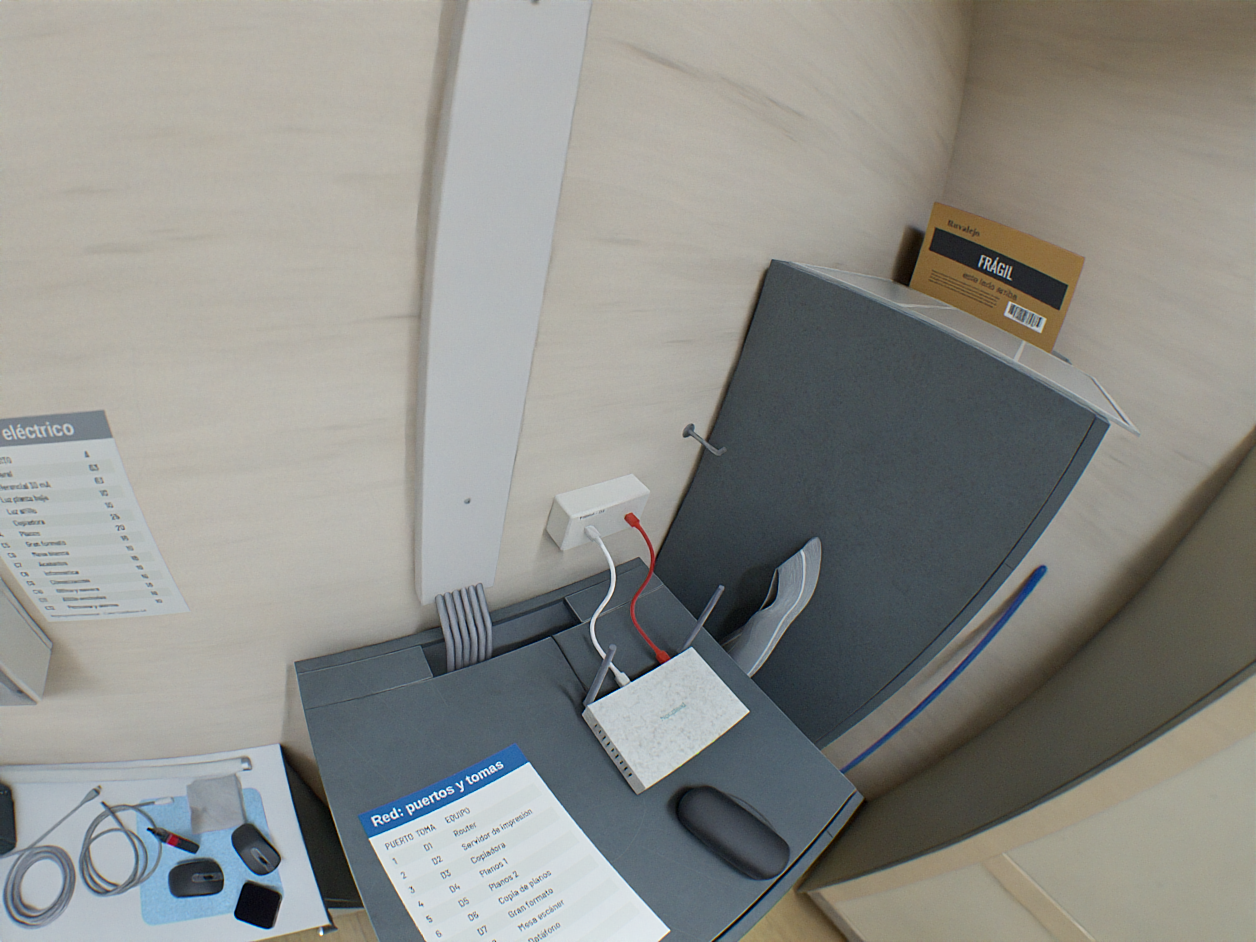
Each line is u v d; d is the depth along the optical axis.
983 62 0.745
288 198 0.311
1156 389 0.470
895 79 0.624
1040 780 0.364
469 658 0.568
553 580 0.738
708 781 0.401
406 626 0.611
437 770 0.396
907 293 0.692
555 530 0.630
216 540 0.399
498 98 0.323
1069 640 0.588
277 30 0.249
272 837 0.446
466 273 0.380
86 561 0.324
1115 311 0.561
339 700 0.452
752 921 0.229
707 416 0.734
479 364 0.428
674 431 0.702
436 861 0.295
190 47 0.224
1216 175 0.294
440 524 0.498
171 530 0.368
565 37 0.321
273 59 0.258
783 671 0.595
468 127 0.324
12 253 0.206
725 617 0.714
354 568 0.509
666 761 0.405
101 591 0.344
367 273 0.370
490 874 0.289
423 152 0.346
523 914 0.250
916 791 0.785
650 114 0.428
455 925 0.232
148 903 0.260
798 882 0.787
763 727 0.468
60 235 0.226
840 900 0.608
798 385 0.592
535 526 0.638
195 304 0.307
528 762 0.421
